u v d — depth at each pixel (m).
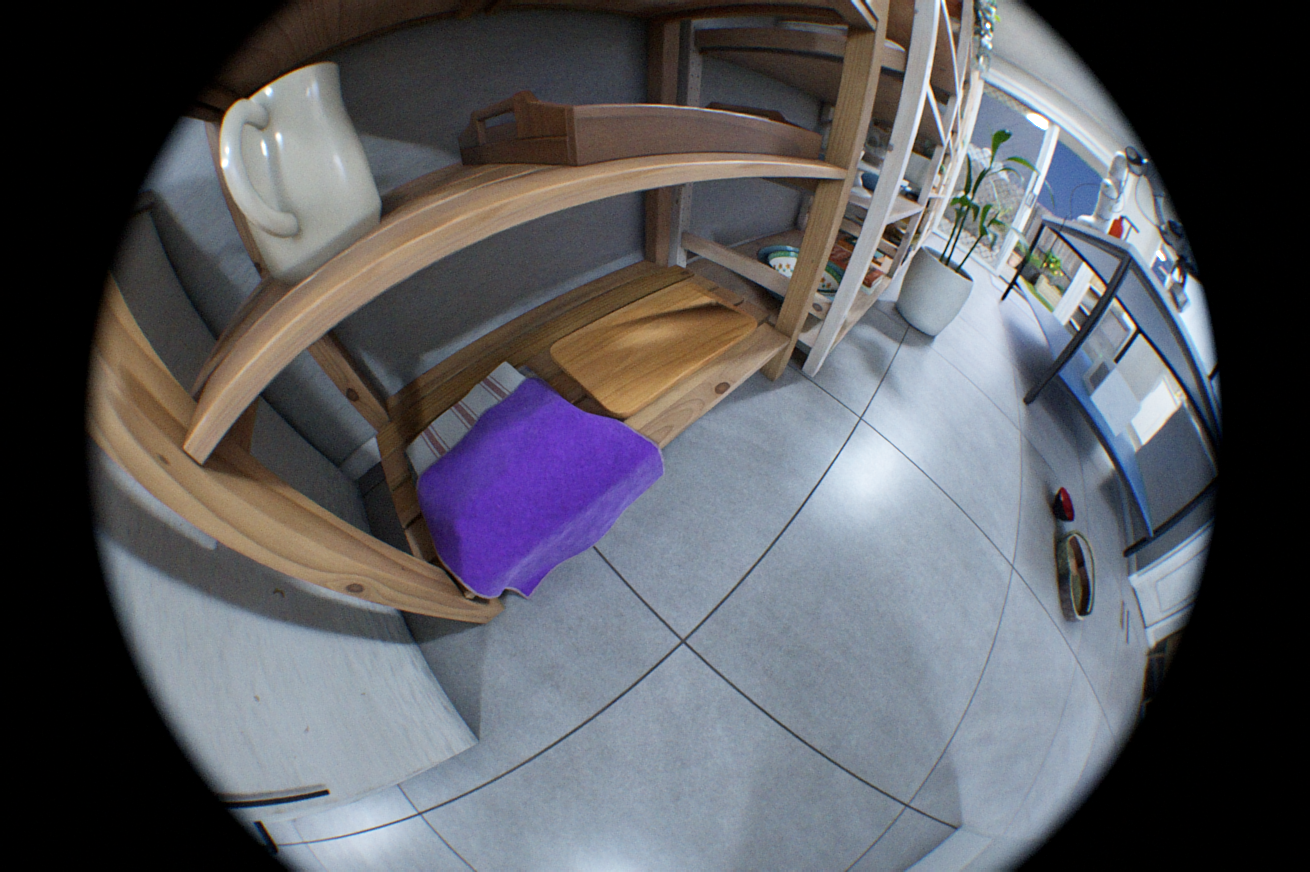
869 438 0.613
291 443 0.317
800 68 0.345
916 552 0.463
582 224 0.594
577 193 0.137
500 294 0.574
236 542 0.069
